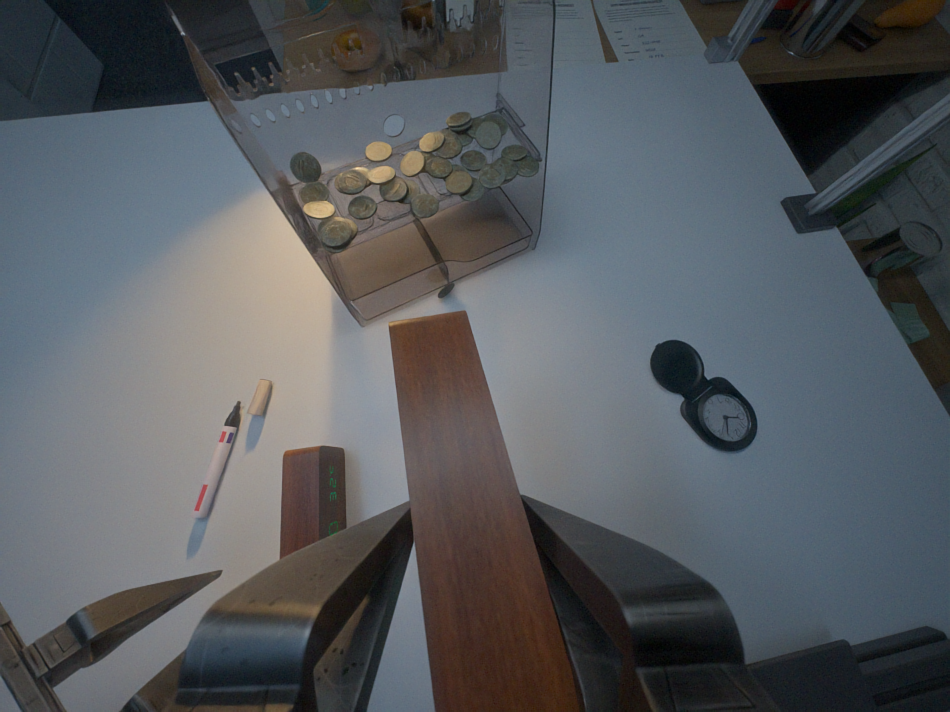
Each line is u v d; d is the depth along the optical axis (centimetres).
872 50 78.2
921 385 44.2
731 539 37.9
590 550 8.0
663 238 50.0
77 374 41.2
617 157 54.6
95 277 45.2
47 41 147.4
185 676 5.4
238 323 43.9
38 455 38.3
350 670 8.2
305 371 42.2
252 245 47.5
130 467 38.2
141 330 43.2
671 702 5.2
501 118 36.9
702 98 59.4
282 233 48.2
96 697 32.0
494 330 44.7
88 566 35.2
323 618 6.1
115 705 31.8
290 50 72.2
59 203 48.6
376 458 39.3
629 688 5.8
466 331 14.3
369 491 38.2
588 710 7.6
